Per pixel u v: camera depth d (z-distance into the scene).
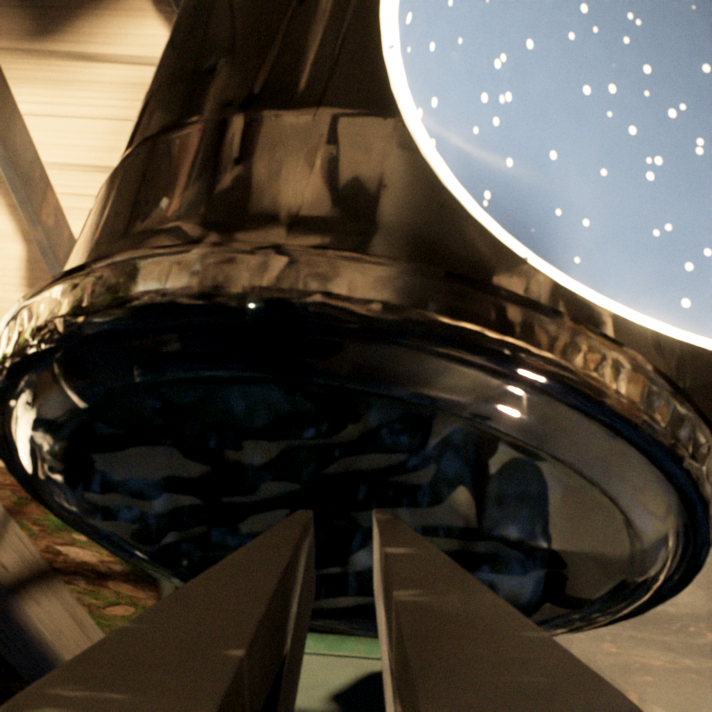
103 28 0.413
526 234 0.178
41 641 3.080
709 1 0.199
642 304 0.185
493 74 0.175
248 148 0.217
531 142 0.180
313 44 0.226
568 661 0.156
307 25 0.228
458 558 0.240
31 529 2.888
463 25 0.169
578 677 0.153
